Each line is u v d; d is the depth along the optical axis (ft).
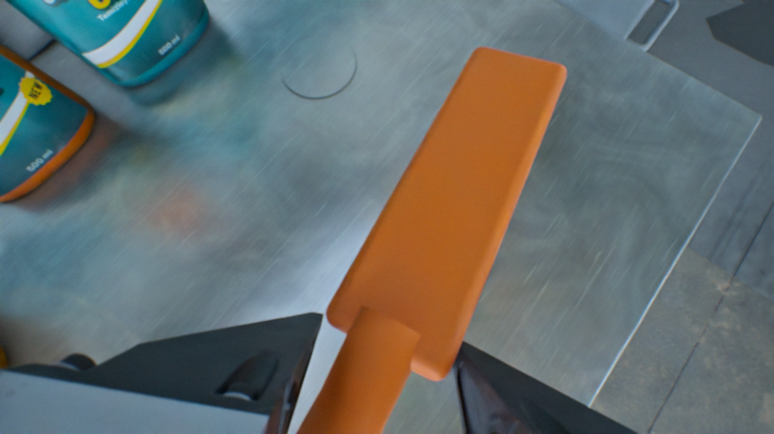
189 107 0.884
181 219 0.804
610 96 0.853
